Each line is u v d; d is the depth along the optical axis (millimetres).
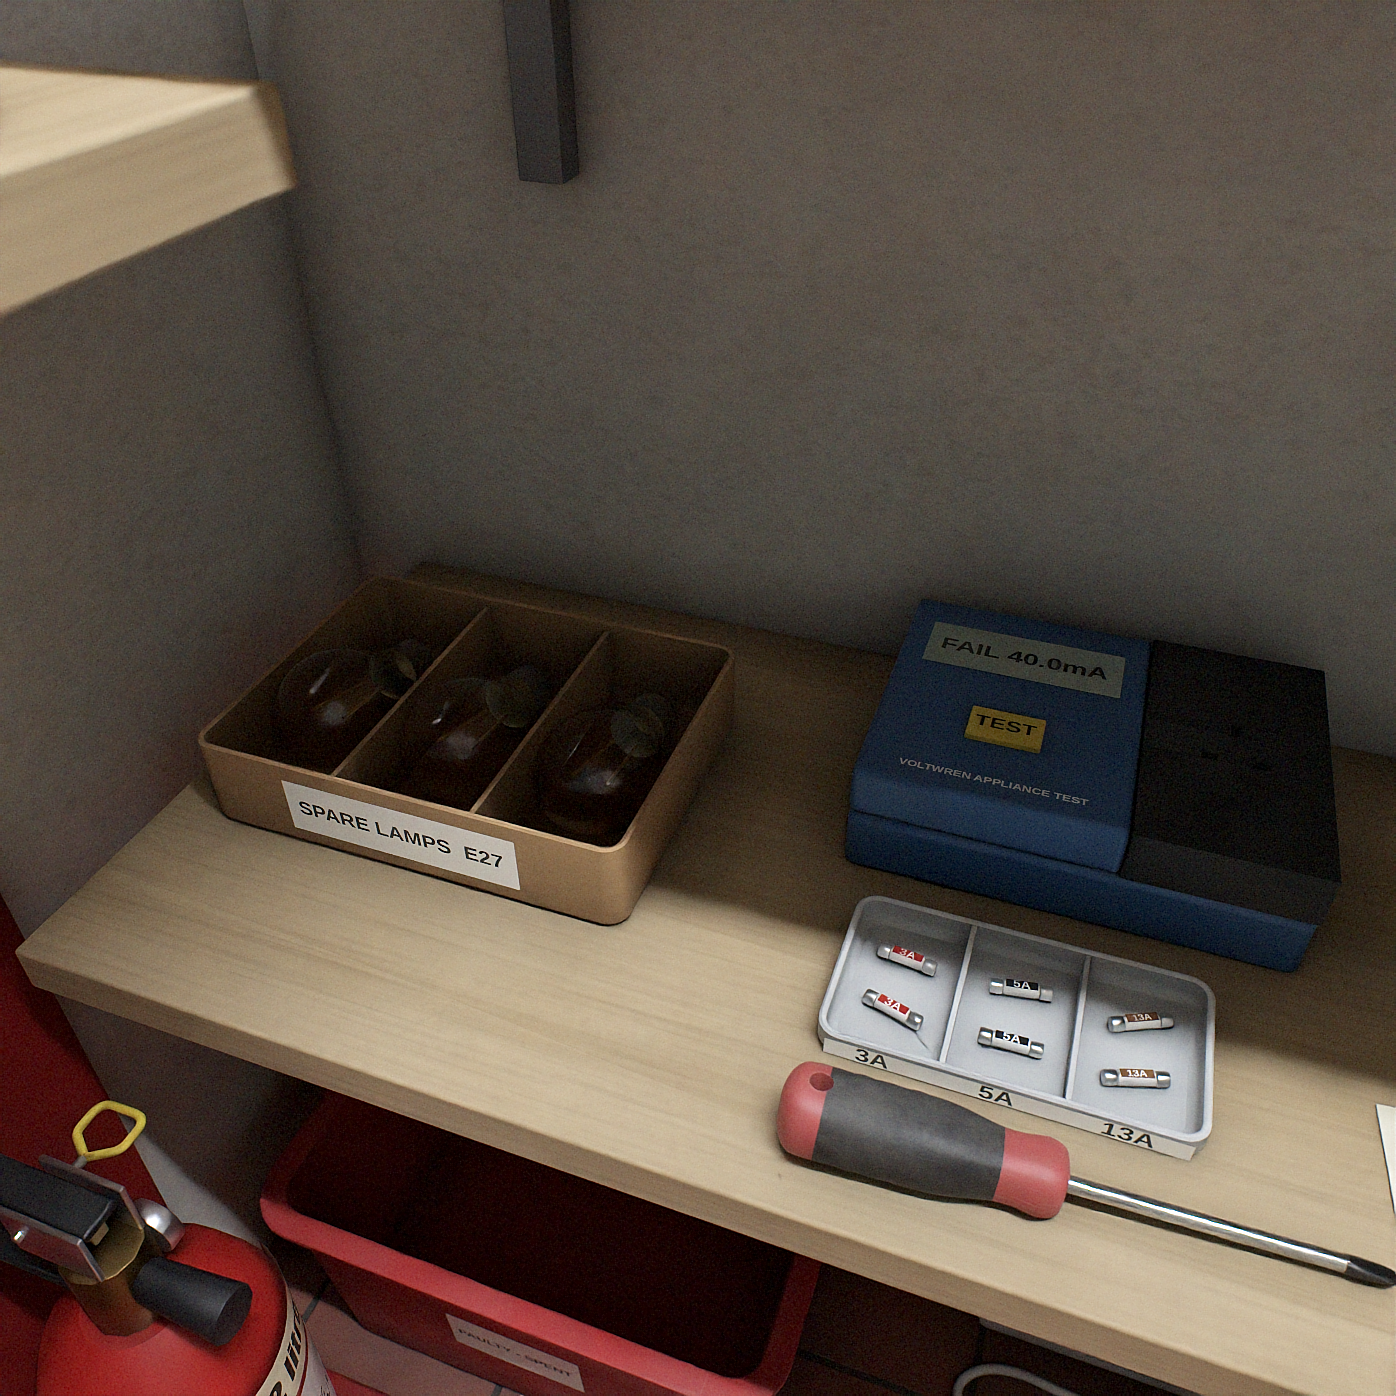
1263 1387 384
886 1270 423
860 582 674
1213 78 477
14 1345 621
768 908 540
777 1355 654
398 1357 815
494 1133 466
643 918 536
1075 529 610
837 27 513
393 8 576
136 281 573
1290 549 578
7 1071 577
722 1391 639
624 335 635
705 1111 458
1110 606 629
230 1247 545
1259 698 564
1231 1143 447
